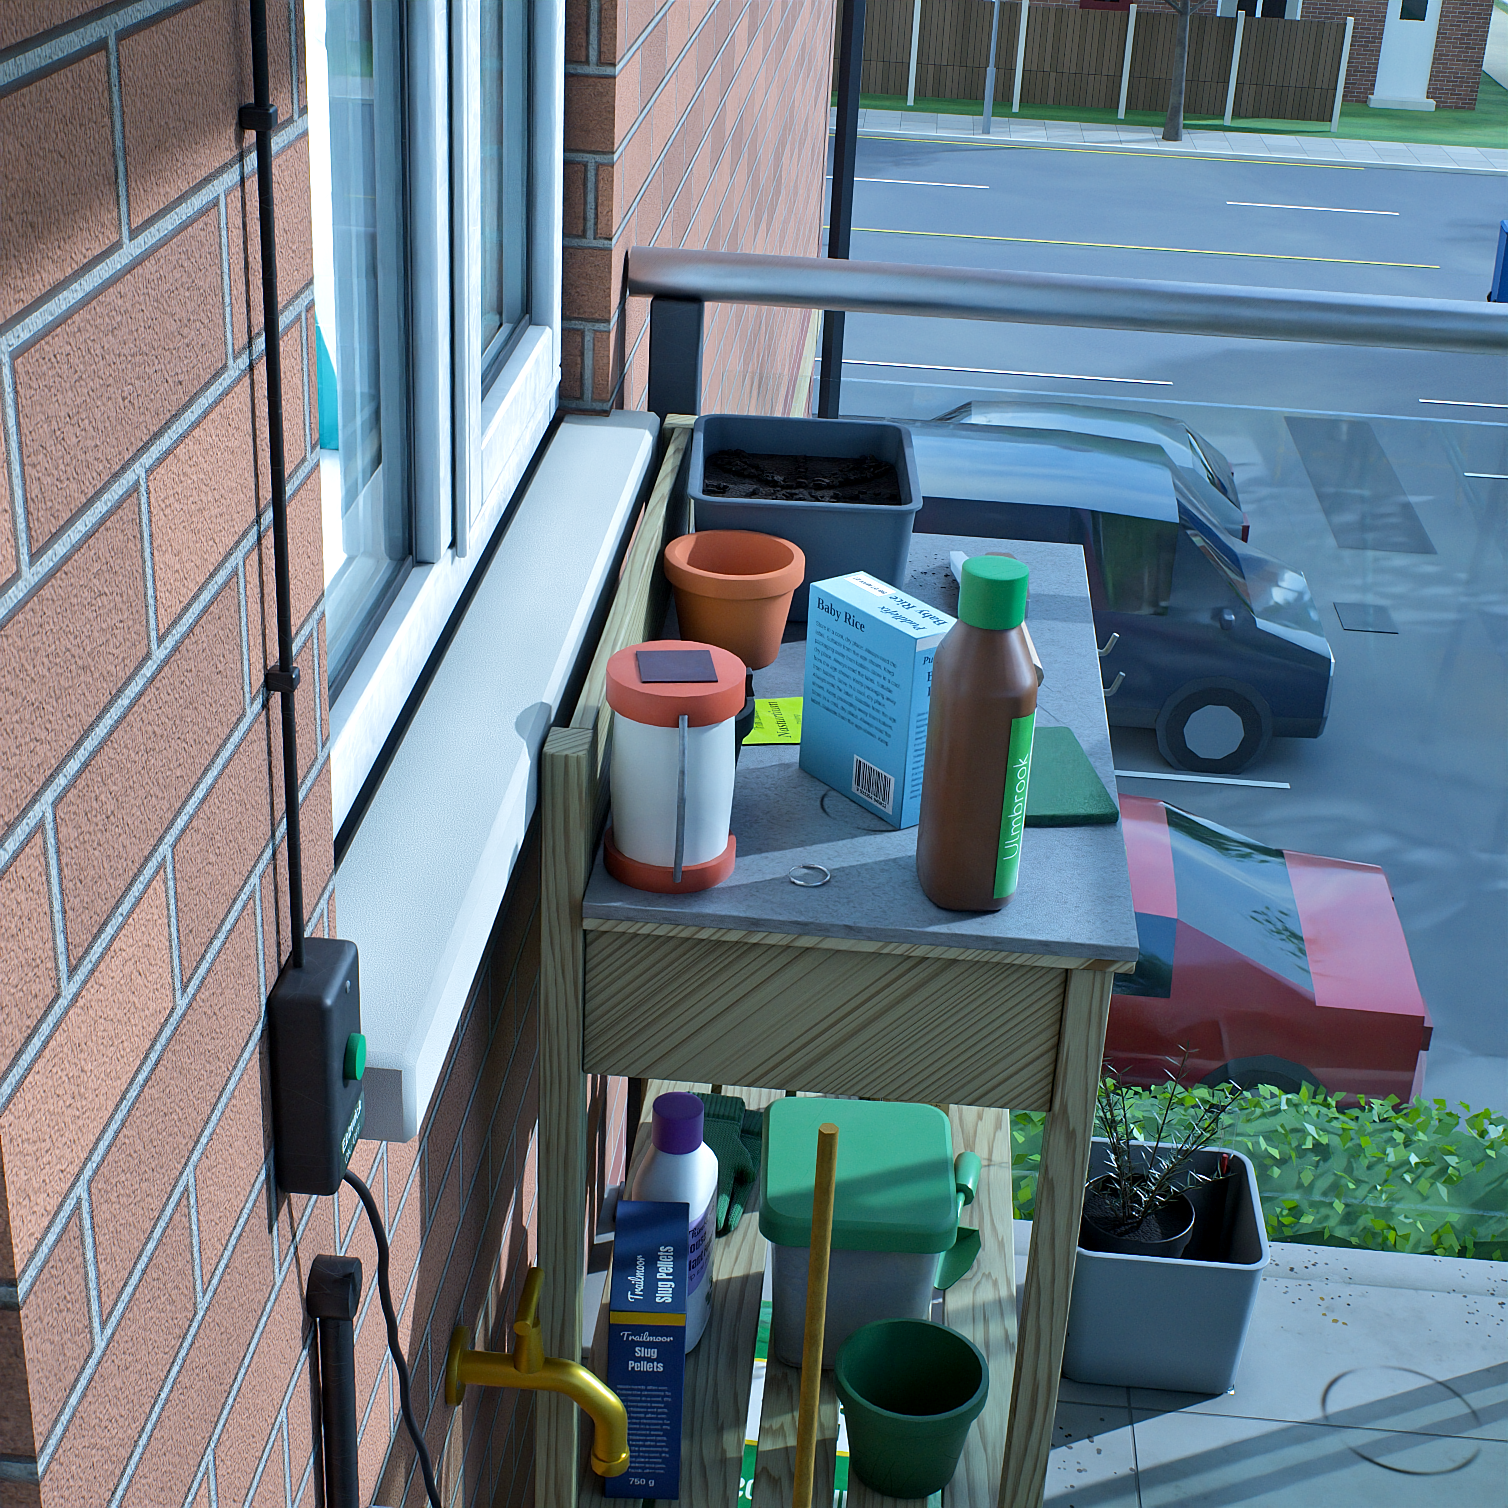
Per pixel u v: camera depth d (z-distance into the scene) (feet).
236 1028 3.291
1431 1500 7.503
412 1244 4.805
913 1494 6.173
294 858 3.434
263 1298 3.570
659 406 7.275
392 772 4.812
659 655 5.139
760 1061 5.337
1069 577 7.044
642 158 7.384
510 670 5.304
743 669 5.104
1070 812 5.563
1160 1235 7.862
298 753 3.527
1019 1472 5.765
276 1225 3.618
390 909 4.305
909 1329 6.343
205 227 2.858
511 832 4.743
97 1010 2.677
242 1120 3.363
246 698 3.210
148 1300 2.966
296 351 3.334
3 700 2.314
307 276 3.363
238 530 3.106
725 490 6.785
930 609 5.448
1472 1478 7.603
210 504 2.969
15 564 2.318
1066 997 5.174
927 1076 5.319
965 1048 5.279
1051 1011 5.219
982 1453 6.356
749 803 5.591
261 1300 3.559
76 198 2.409
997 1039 5.262
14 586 2.320
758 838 5.431
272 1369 3.664
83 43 2.395
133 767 2.740
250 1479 3.576
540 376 6.397
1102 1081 8.029
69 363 2.426
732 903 5.149
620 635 5.602
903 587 6.906
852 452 7.123
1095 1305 7.751
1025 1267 8.479
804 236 19.248
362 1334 4.357
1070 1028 5.203
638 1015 5.309
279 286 3.217
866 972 5.213
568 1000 5.276
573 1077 5.365
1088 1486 7.486
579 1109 5.406
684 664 5.101
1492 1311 8.379
